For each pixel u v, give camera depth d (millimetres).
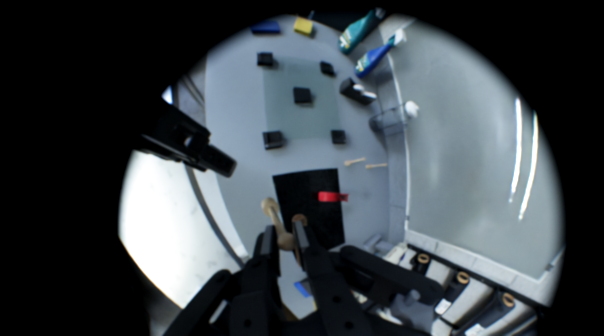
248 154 242
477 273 310
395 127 428
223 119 158
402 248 507
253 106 189
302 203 386
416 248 578
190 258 200
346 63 241
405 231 633
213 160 59
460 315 390
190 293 200
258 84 160
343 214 497
